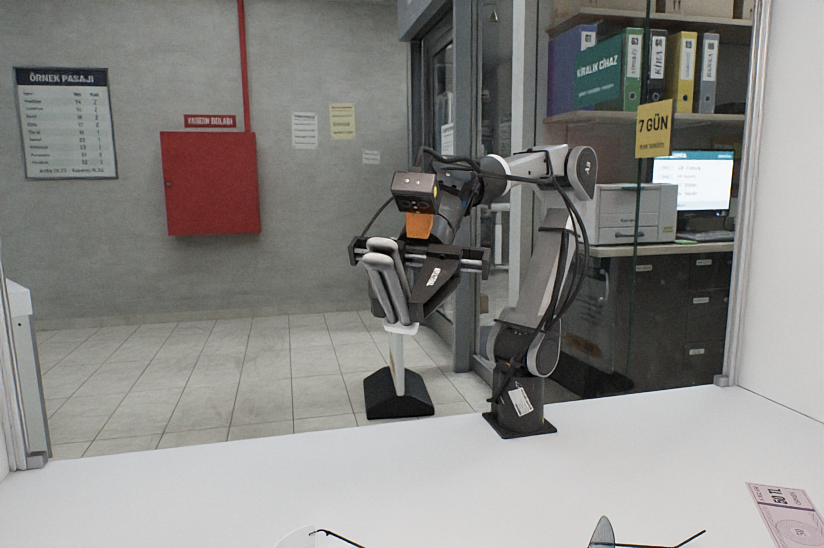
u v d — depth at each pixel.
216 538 0.588
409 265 0.579
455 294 3.239
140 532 0.598
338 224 4.800
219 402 2.918
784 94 0.880
